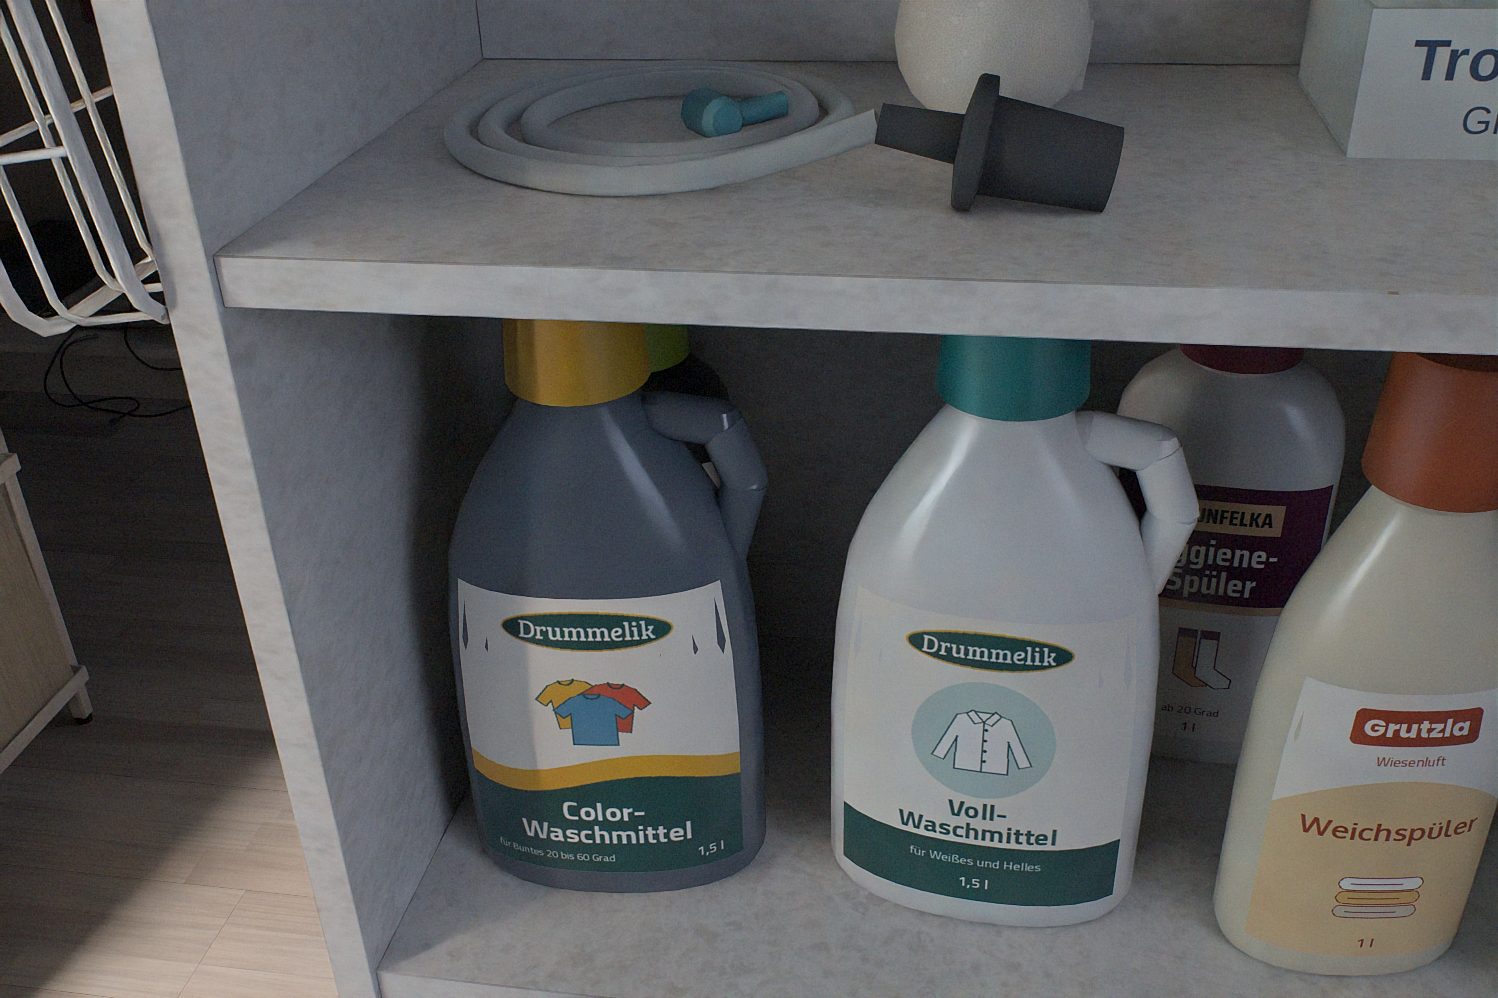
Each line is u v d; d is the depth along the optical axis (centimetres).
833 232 45.0
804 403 74.5
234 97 45.8
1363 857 55.6
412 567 62.7
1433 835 55.0
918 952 61.1
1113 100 57.7
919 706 57.1
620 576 55.9
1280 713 54.3
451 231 46.2
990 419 51.6
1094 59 62.9
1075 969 60.0
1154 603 55.3
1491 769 54.1
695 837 62.7
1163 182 48.3
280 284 45.1
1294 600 53.7
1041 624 53.9
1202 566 65.3
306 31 50.3
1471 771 53.7
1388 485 49.5
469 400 68.4
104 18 41.3
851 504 77.1
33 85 347.9
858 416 74.4
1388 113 49.2
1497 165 48.8
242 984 176.6
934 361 72.1
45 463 299.4
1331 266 41.2
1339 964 58.6
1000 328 41.8
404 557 61.7
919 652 56.0
